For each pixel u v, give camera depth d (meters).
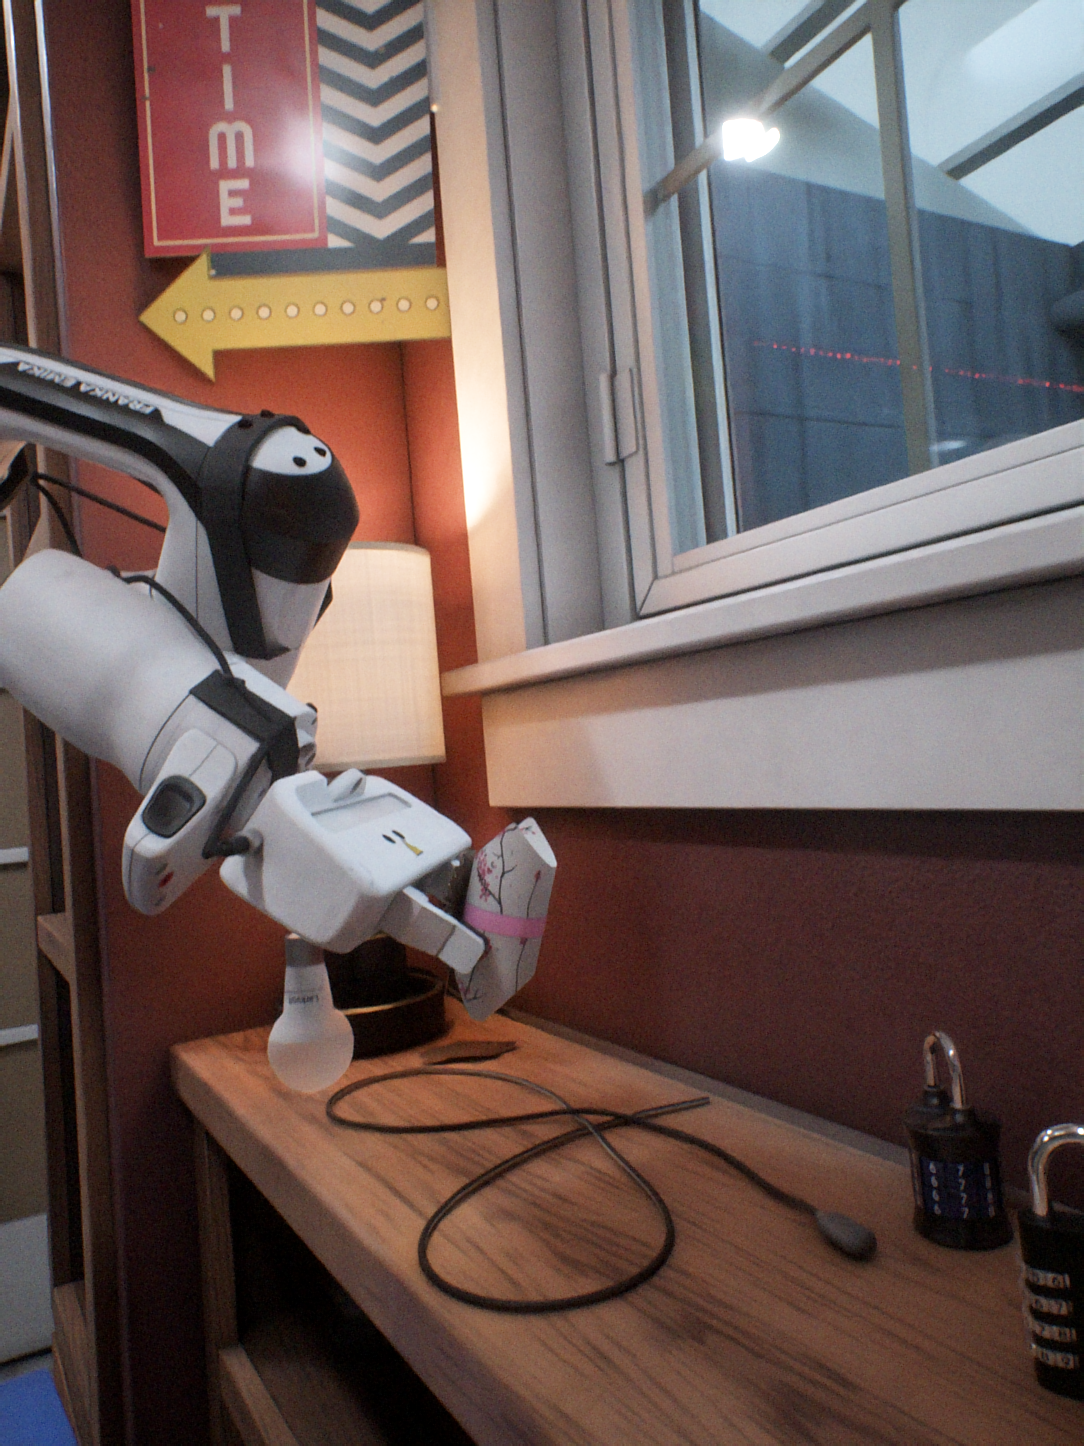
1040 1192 0.357
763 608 0.567
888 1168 0.534
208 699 0.528
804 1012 0.618
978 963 0.515
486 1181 0.556
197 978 0.922
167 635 0.553
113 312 0.934
